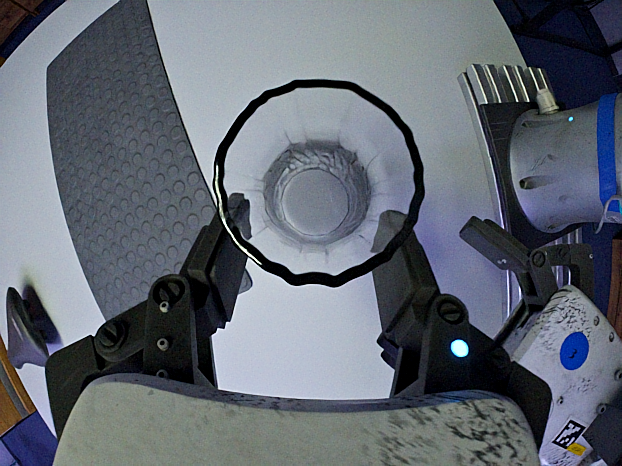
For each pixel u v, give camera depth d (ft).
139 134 0.867
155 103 0.858
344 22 0.853
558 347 0.271
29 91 0.828
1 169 0.864
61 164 0.866
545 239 0.778
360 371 0.966
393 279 0.269
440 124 0.891
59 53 0.805
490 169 0.867
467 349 0.173
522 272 0.372
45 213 0.897
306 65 0.869
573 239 0.801
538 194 0.671
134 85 0.847
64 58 0.812
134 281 0.914
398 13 0.848
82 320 0.944
